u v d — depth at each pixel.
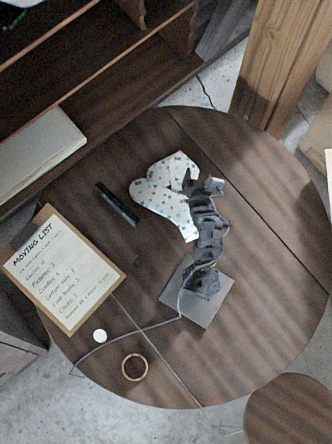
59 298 1.712
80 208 1.782
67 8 1.255
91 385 2.351
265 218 1.777
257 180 1.808
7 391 2.343
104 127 1.820
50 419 2.318
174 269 1.737
